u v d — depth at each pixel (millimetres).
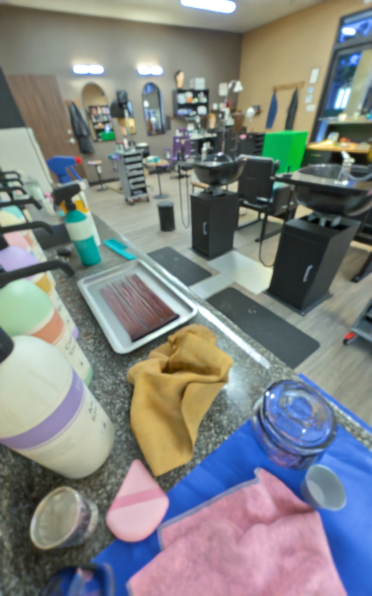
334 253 1497
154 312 513
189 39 5367
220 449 301
